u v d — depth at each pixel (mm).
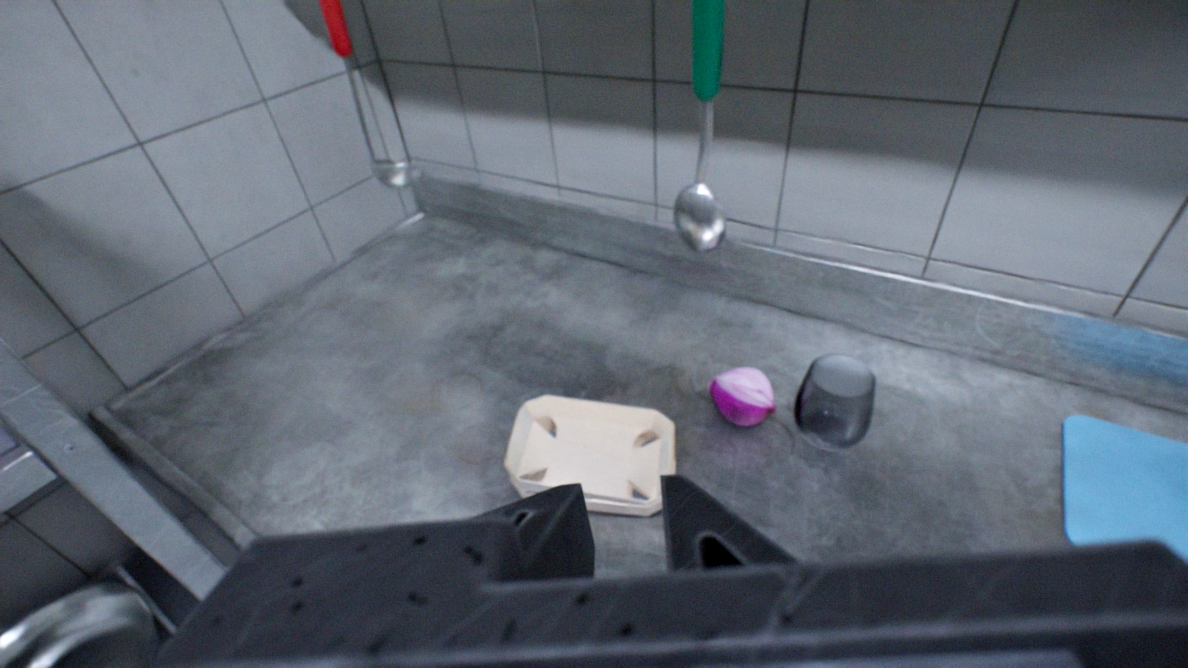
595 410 679
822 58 662
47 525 824
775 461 645
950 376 720
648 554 571
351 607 51
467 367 826
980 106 606
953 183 662
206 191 884
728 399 656
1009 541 546
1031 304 667
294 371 858
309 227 1050
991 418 663
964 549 544
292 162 991
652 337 839
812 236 798
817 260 785
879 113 662
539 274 1006
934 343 759
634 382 768
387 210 1193
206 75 842
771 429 681
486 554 54
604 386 767
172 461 736
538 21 842
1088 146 575
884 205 718
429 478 674
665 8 729
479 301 957
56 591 857
